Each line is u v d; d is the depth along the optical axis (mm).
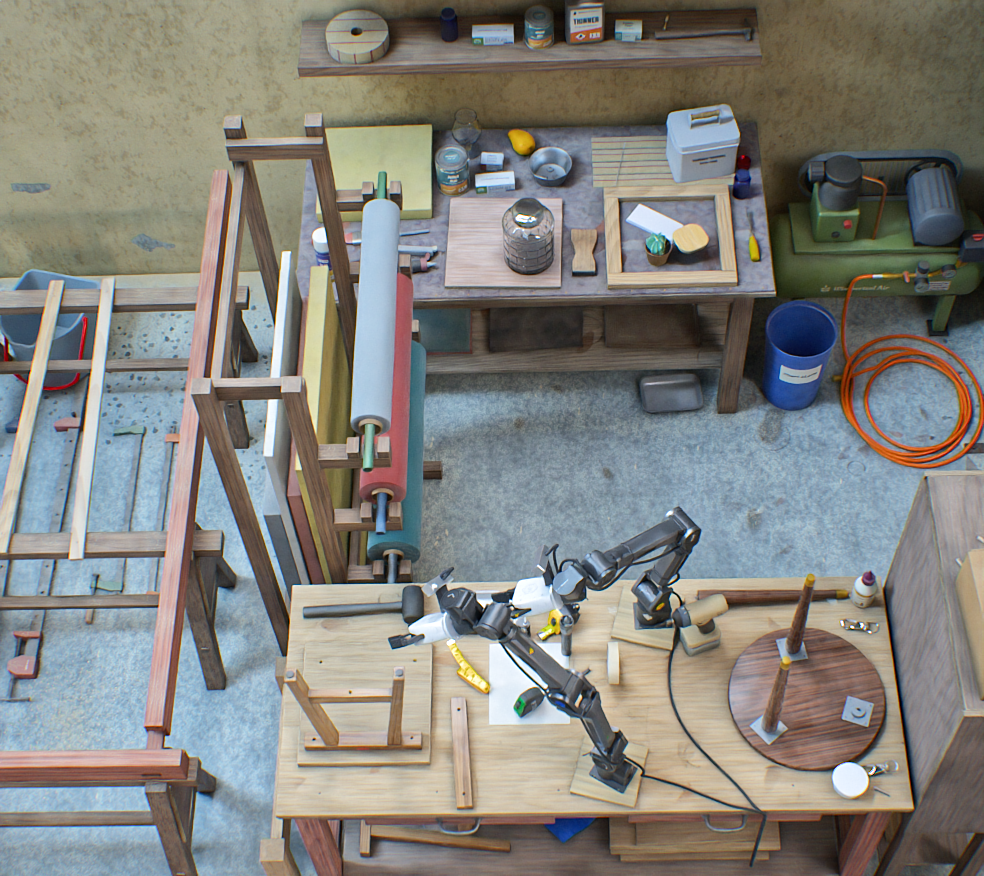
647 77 5326
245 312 6091
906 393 5782
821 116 5476
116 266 6163
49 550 4861
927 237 5485
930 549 3932
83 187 5786
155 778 4456
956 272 5539
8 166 5695
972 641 3693
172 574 4688
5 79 5341
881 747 4198
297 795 4191
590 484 5632
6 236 6015
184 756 4430
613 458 5685
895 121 5495
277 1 5056
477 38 5004
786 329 5684
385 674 4336
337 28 5019
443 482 5659
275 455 4267
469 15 5103
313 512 4271
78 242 6044
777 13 5093
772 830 4689
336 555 4469
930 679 3958
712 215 5272
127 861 4978
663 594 4245
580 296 5127
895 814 4666
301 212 5897
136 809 5066
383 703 4292
